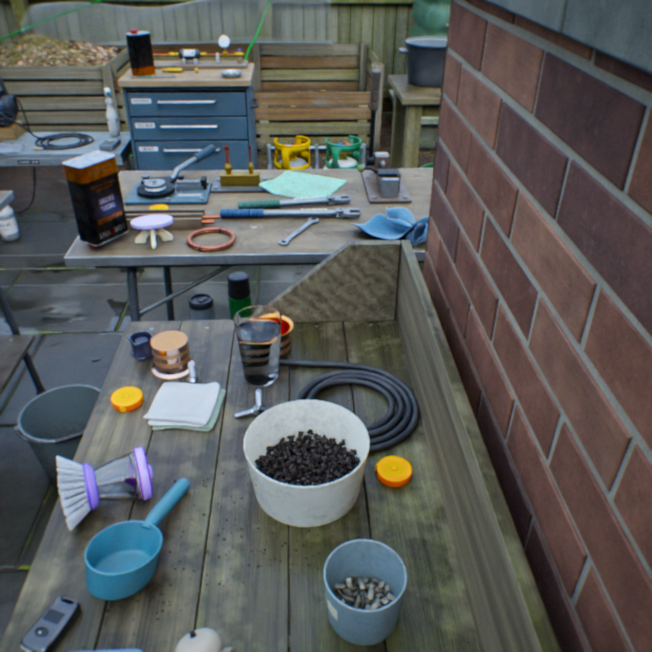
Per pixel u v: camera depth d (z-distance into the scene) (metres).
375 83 1.781
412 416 1.014
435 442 0.918
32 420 1.998
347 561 0.744
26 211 3.882
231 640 0.708
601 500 0.544
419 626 0.724
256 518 0.851
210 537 0.825
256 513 0.858
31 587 0.762
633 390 0.491
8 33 5.352
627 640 0.512
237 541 0.820
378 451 0.954
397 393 1.058
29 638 0.692
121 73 4.929
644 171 0.466
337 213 1.721
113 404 1.031
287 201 1.740
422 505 0.872
